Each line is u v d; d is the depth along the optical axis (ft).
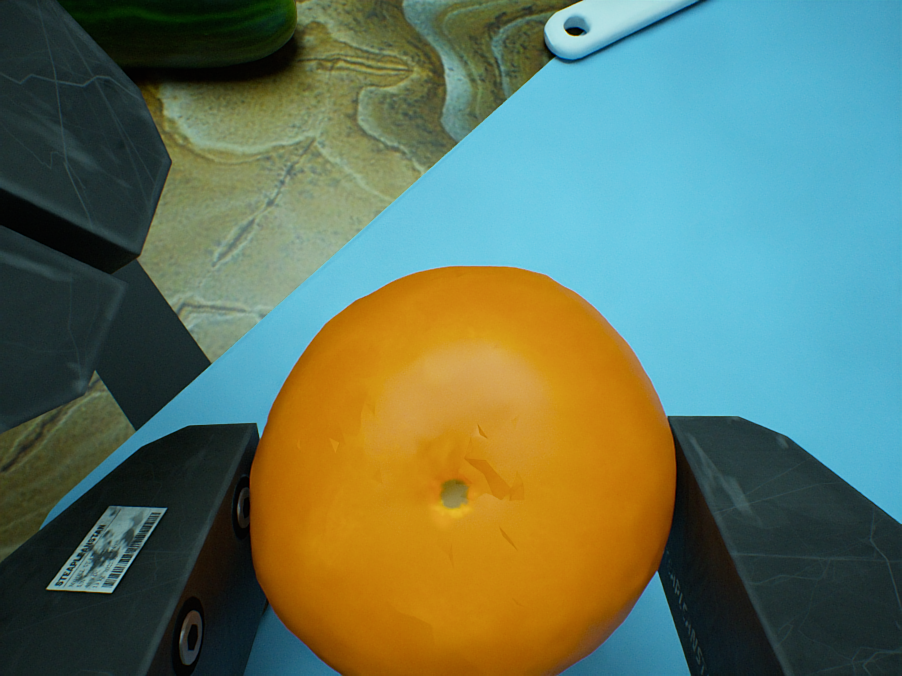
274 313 0.676
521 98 0.764
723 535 0.256
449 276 0.292
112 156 0.192
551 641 0.254
